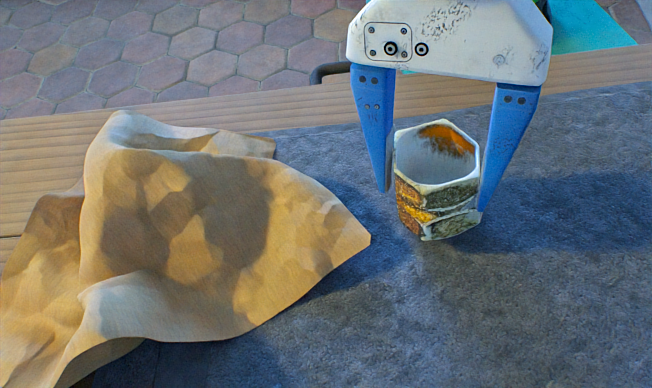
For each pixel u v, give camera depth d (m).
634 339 0.400
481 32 0.344
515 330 0.415
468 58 0.355
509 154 0.391
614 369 0.390
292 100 0.598
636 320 0.408
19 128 0.630
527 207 0.475
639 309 0.412
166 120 0.606
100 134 0.519
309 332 0.435
